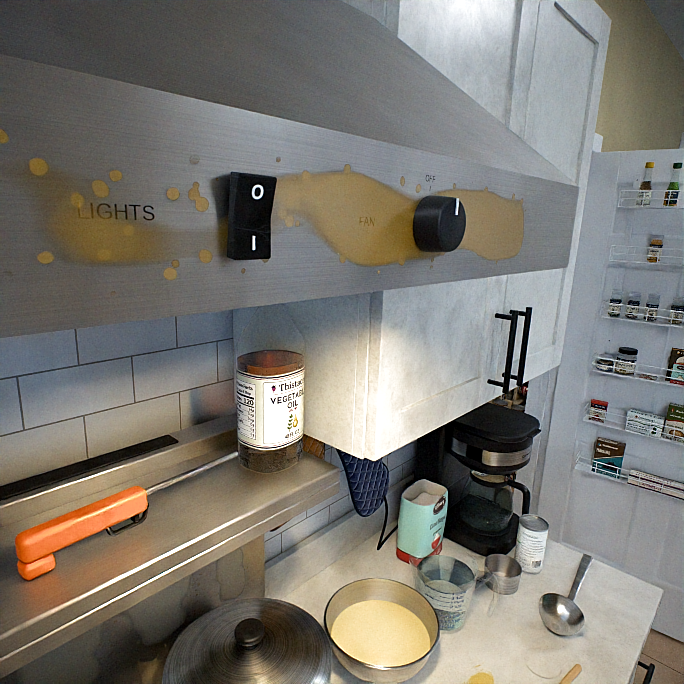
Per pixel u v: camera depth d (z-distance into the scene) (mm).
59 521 513
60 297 151
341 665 942
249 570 899
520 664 959
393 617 999
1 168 134
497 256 365
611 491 2227
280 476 713
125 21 188
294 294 222
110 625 710
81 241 152
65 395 694
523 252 398
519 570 1166
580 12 940
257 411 689
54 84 139
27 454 672
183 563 562
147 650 766
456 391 858
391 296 664
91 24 170
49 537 499
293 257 217
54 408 687
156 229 169
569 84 985
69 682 679
